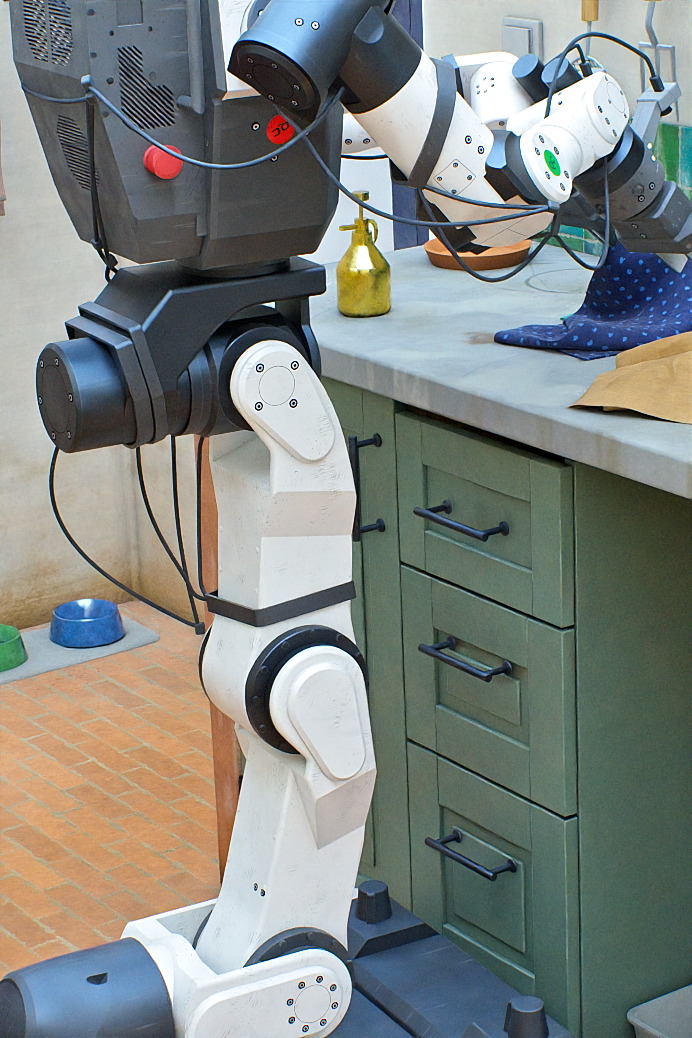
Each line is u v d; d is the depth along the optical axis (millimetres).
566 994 3159
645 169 2856
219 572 2865
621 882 3163
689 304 3186
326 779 2837
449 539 3166
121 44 2499
